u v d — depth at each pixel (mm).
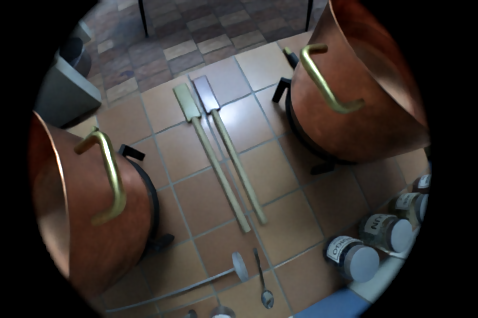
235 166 418
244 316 365
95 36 1259
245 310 368
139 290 377
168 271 386
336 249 334
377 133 205
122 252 219
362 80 171
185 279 383
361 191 417
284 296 374
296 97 316
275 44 500
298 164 431
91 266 159
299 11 1270
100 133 167
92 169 192
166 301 373
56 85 807
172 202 417
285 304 369
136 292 376
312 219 405
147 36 1224
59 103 926
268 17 1255
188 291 377
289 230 401
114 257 201
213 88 473
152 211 413
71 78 844
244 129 450
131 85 1151
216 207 414
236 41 1209
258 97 466
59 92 860
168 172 430
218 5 1285
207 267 388
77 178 162
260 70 482
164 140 446
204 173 429
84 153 195
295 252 392
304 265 386
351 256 294
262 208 412
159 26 1251
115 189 155
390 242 295
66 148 168
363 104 180
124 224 223
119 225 211
